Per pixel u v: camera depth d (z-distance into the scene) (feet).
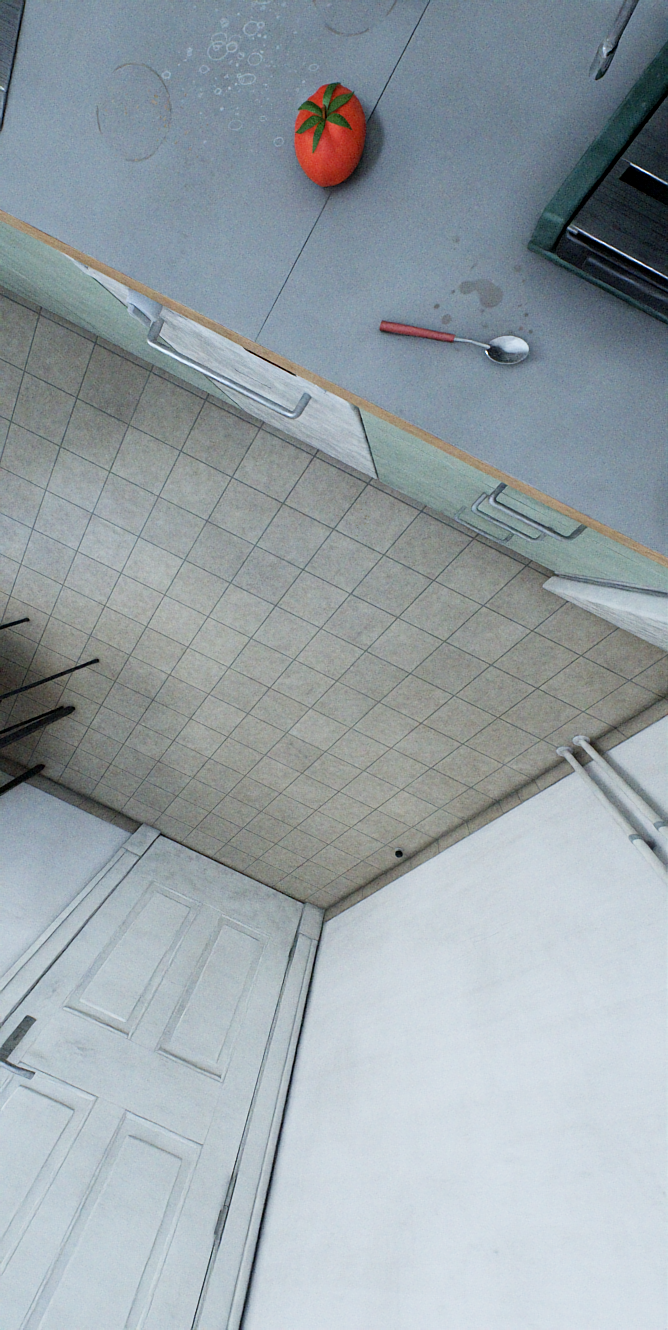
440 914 4.947
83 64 1.163
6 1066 3.997
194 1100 4.510
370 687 5.128
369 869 6.609
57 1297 3.215
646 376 1.223
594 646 4.378
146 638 5.460
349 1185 3.537
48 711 6.085
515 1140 2.827
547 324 1.215
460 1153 3.037
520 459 1.376
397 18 1.020
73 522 4.920
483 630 4.534
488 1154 2.895
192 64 1.122
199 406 4.093
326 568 4.569
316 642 4.997
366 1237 3.150
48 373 4.232
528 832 4.727
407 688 5.033
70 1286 3.277
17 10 1.134
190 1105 4.462
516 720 4.938
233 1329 3.381
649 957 2.942
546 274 1.169
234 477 4.329
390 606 4.618
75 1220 3.541
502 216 1.135
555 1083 2.870
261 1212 3.985
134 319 2.256
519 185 1.104
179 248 1.304
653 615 2.270
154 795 6.831
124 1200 3.746
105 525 4.857
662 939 2.955
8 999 4.514
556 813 4.587
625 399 1.256
